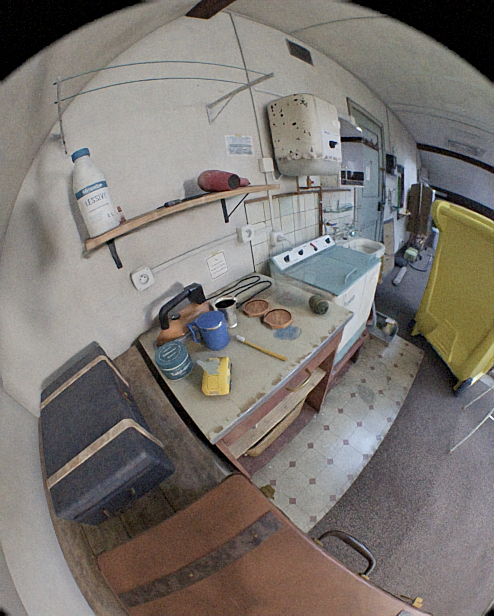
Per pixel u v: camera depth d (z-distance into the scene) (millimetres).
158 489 391
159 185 542
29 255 363
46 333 511
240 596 136
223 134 540
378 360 1526
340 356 1190
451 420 992
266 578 156
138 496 357
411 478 843
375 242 1313
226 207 756
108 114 260
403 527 645
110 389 439
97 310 626
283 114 490
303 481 1020
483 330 776
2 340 380
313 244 1071
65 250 450
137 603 108
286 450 1179
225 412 505
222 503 249
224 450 612
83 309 585
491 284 631
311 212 1083
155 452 378
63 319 543
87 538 270
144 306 753
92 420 378
